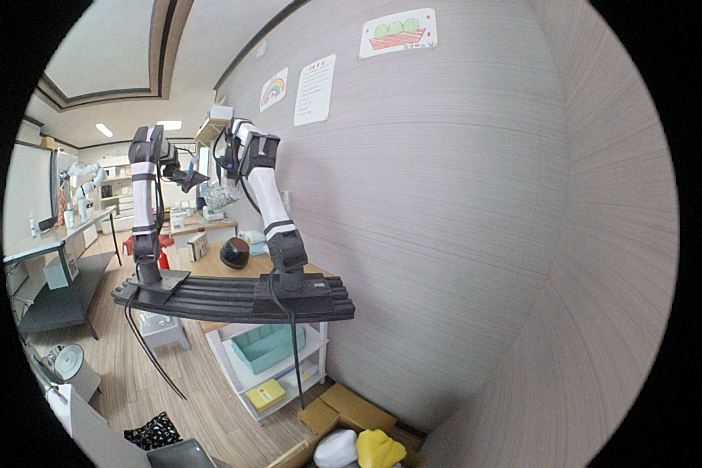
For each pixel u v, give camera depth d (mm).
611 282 57
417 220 472
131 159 278
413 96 407
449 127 371
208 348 939
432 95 375
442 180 412
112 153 2085
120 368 431
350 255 637
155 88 1061
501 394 224
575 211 175
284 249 429
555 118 187
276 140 500
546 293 242
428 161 425
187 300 366
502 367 304
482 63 261
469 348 402
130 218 2688
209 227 1123
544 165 240
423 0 262
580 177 152
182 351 829
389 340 581
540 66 158
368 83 479
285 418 626
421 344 503
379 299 586
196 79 1252
